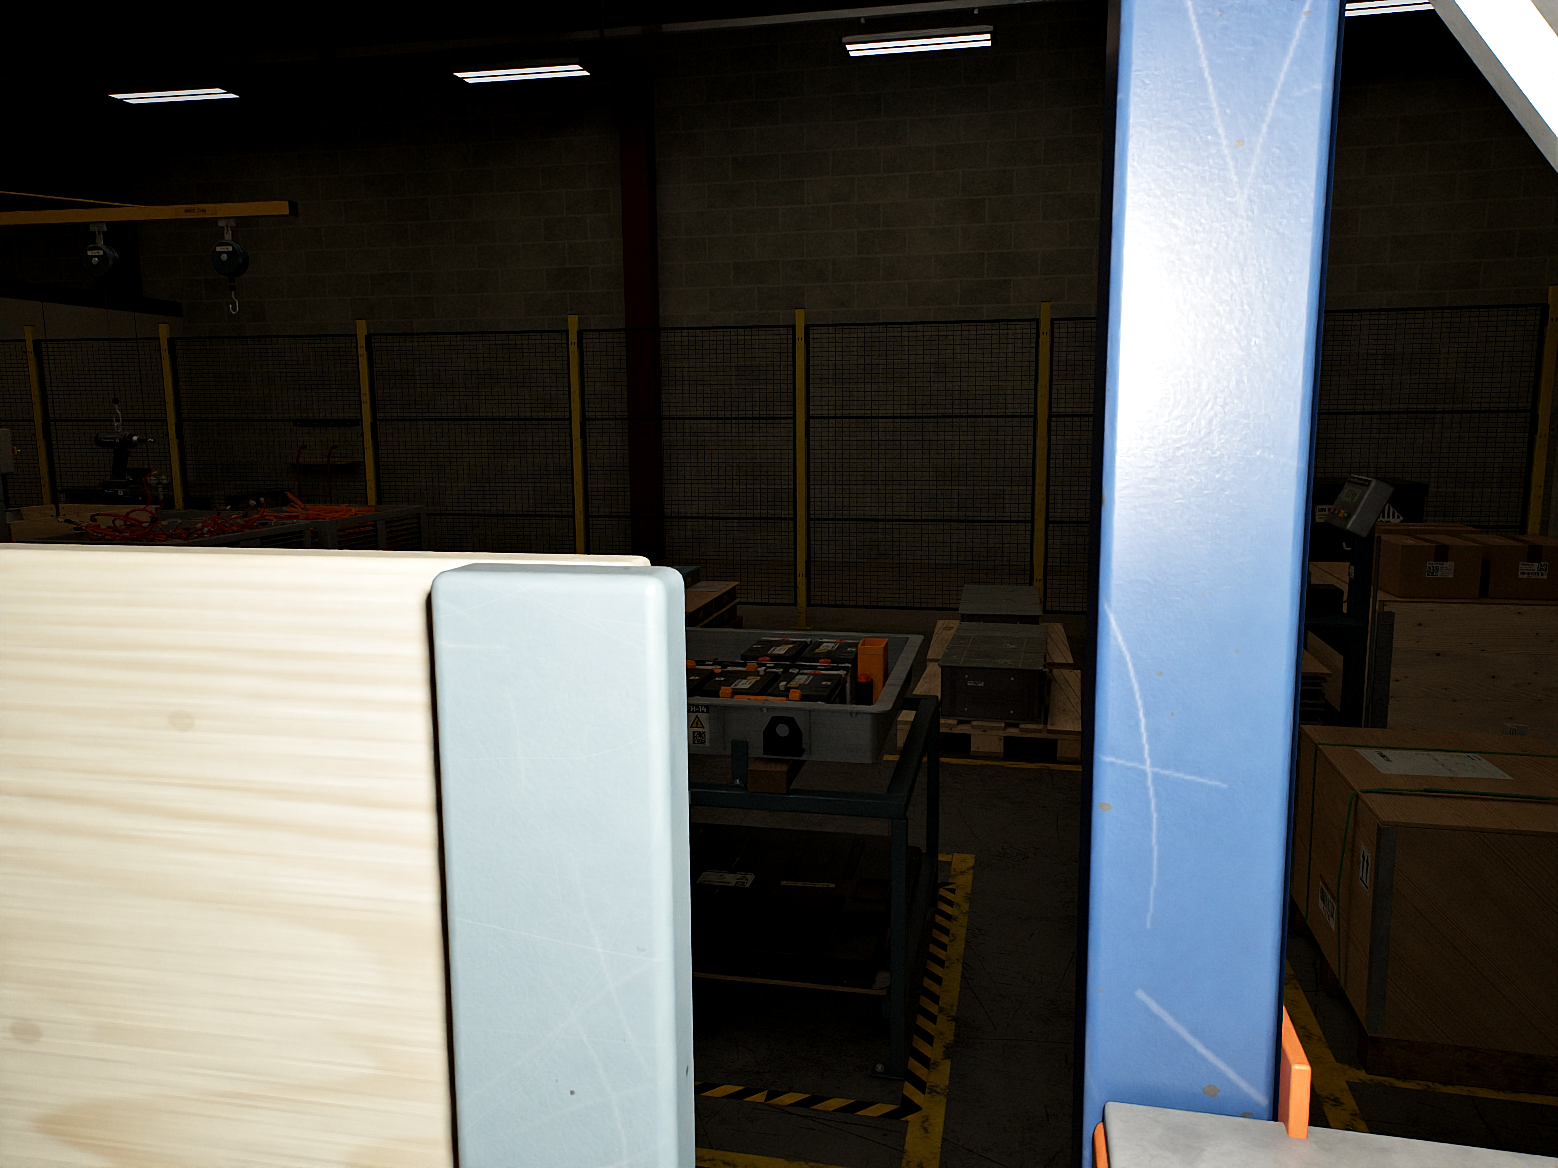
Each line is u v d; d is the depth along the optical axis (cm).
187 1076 22.8
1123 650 24.4
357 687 20.8
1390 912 260.9
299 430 1279.6
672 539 1207.6
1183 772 24.5
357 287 1240.3
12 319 1079.4
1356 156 1023.7
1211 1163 23.5
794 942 282.2
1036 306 1097.6
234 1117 22.7
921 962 321.2
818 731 265.9
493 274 1206.2
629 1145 19.3
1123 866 25.1
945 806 446.3
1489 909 256.6
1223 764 24.3
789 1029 287.2
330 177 1228.3
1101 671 24.7
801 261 1137.6
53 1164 23.8
